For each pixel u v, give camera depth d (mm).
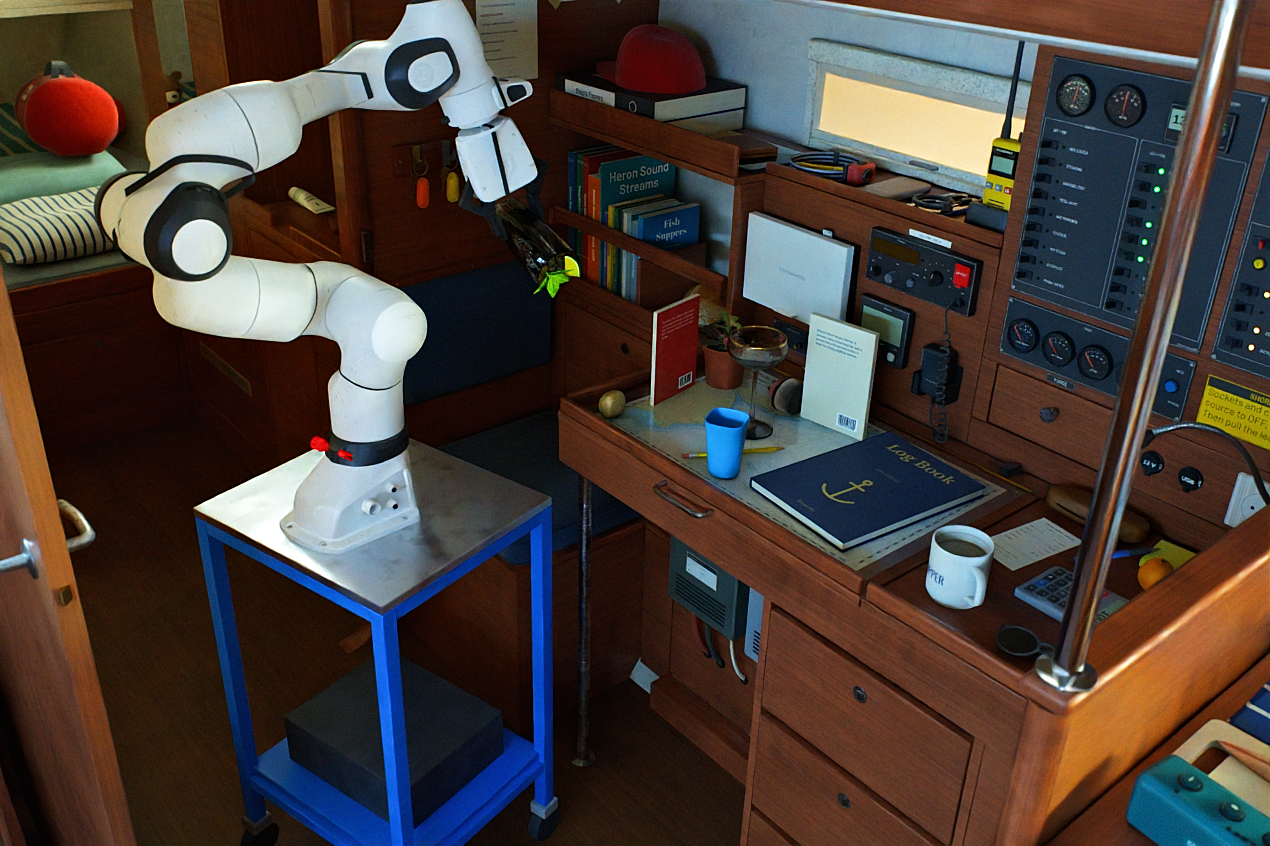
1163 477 1742
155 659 2690
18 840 1962
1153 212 1637
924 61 2098
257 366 3153
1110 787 1260
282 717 2534
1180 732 1331
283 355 2983
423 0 1621
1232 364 1611
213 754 2430
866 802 1726
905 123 2170
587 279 2651
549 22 2452
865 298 2069
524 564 2351
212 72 2823
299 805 2052
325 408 2865
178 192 1404
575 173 2577
